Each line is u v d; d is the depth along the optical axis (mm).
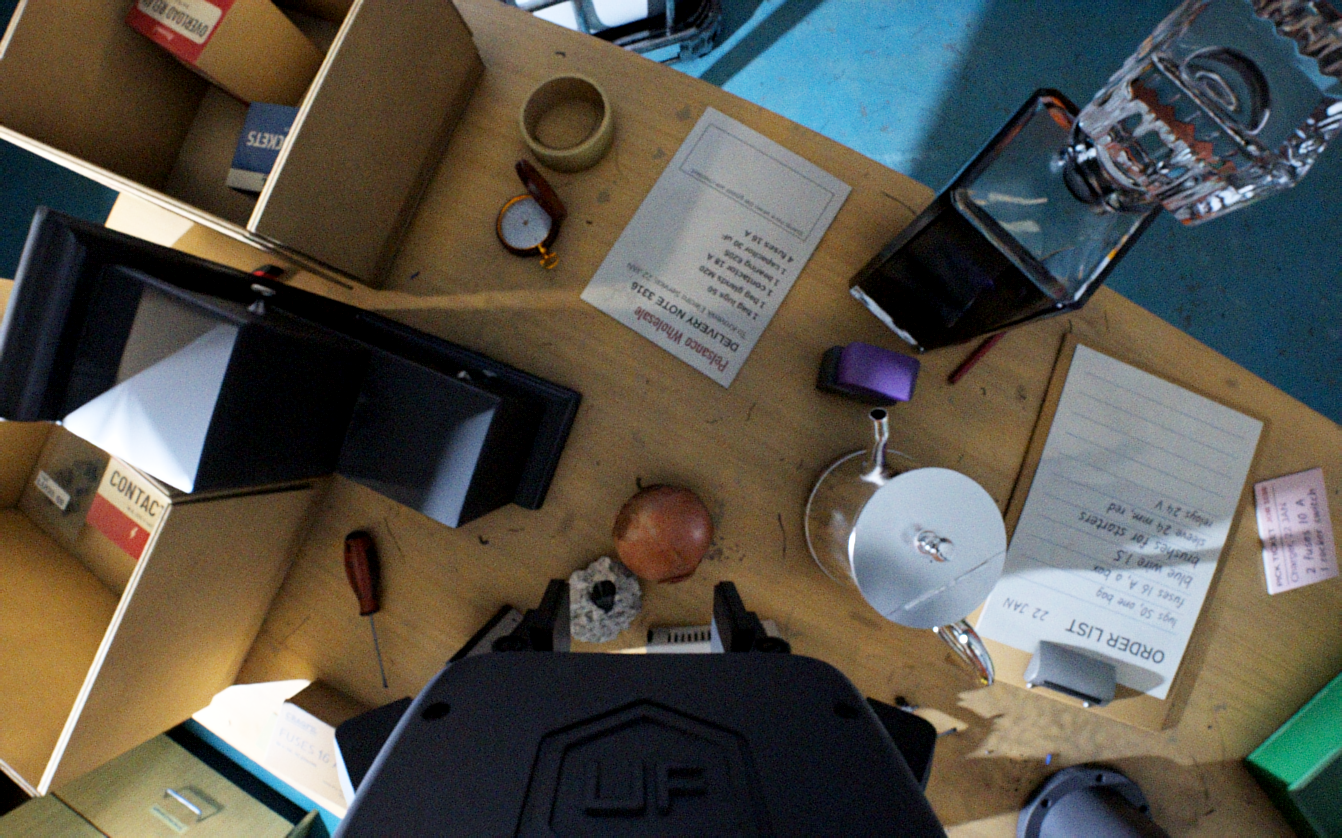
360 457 295
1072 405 375
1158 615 368
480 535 408
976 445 384
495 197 410
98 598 410
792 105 1230
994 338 378
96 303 204
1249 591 368
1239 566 368
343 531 416
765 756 77
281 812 1253
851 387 343
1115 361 373
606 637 383
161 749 1191
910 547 287
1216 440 366
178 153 428
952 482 286
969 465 385
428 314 413
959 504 285
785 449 394
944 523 286
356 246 358
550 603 157
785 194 394
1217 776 367
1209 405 367
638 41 1145
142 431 203
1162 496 369
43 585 387
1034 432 379
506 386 387
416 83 341
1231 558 369
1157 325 375
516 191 409
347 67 285
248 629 404
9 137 290
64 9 310
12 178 1384
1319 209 1138
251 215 421
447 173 413
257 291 251
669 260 399
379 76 309
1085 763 373
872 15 1220
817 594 391
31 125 321
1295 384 1139
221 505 301
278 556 381
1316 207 1139
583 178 406
